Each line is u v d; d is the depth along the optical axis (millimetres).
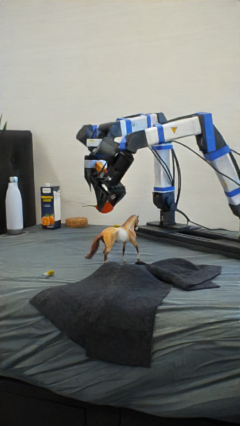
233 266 1582
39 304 1323
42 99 2607
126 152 1615
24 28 2595
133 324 1207
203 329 1145
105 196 1626
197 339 1144
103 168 1627
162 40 2314
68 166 2597
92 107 2499
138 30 2354
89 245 1966
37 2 2546
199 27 2239
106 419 1300
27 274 1541
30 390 1387
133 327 1205
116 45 2407
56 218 2363
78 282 1423
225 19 2190
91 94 2492
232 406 1098
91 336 1222
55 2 2506
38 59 2586
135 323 1206
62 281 1444
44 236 2183
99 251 1851
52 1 2512
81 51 2484
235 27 2178
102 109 2479
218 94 2244
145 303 1236
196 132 1626
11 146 2403
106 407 1295
